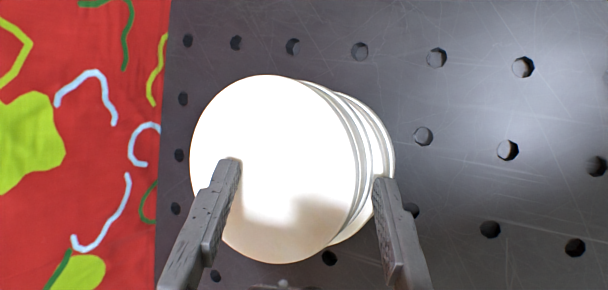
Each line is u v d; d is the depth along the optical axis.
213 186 0.158
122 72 0.263
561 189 0.191
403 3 0.217
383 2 0.222
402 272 0.136
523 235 0.202
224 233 0.194
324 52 0.241
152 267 0.329
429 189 0.222
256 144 0.181
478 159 0.208
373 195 0.186
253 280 0.284
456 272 0.219
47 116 0.214
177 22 0.291
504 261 0.207
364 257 0.244
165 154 0.310
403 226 0.152
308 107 0.167
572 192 0.189
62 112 0.223
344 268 0.250
